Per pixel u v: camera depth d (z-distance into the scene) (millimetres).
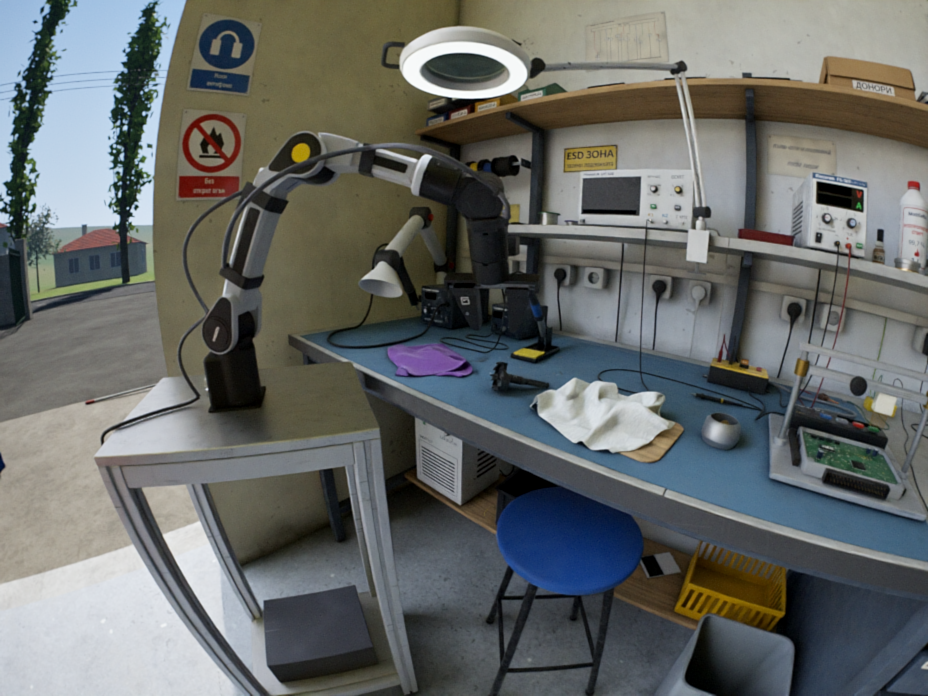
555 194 1194
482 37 355
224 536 669
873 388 325
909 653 141
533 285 545
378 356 862
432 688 722
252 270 452
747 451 457
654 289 977
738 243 604
